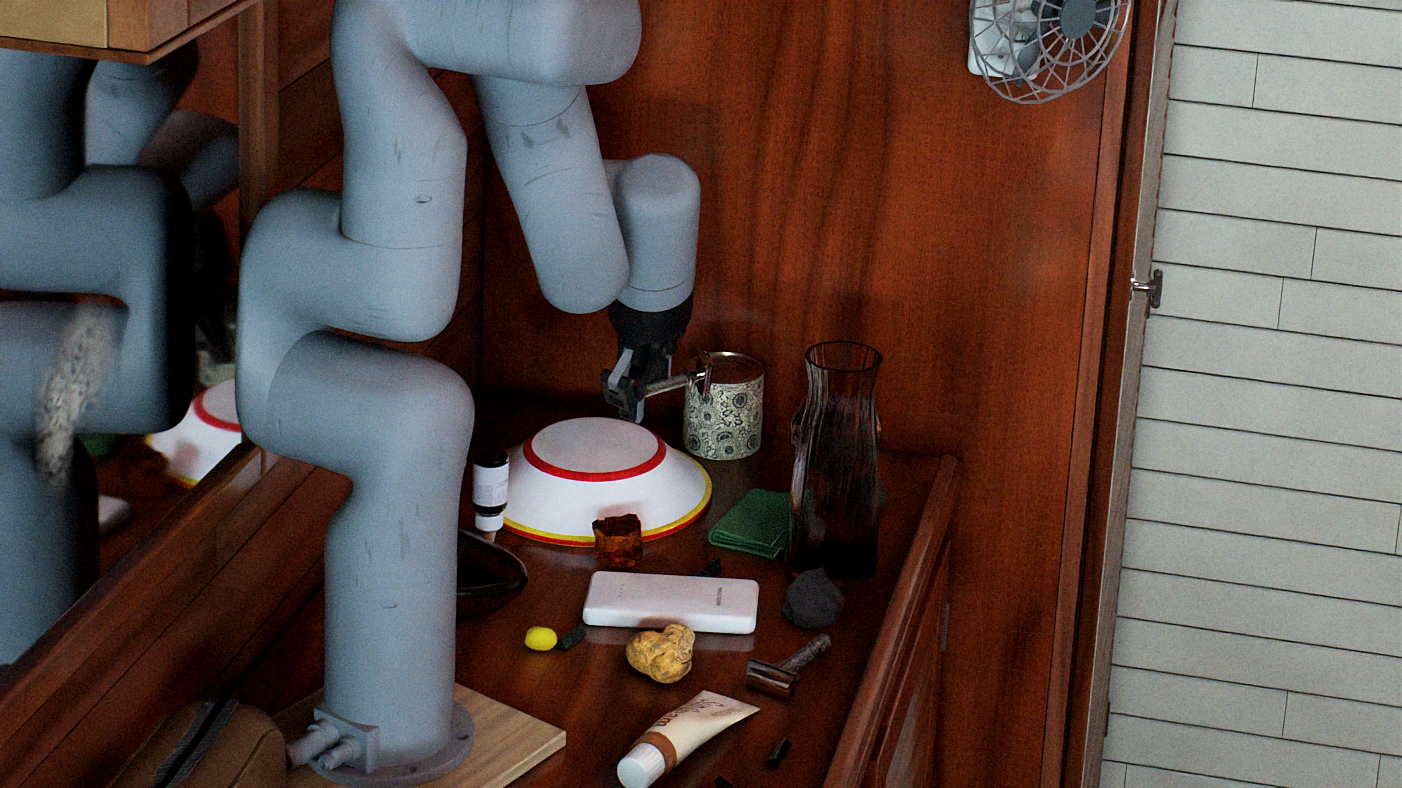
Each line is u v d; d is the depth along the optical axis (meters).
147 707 1.740
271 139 1.795
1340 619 3.026
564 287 1.947
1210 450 3.000
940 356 2.337
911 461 2.347
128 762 1.592
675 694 1.919
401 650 1.736
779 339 2.362
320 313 1.698
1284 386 2.962
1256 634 3.051
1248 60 2.866
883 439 2.370
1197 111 2.893
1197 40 2.871
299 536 1.997
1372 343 2.930
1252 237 2.921
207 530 1.757
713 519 2.206
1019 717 2.421
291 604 1.995
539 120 1.867
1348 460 2.972
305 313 1.707
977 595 2.395
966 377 2.338
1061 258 2.290
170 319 1.681
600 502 2.163
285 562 1.972
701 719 1.842
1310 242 2.910
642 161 2.033
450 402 1.703
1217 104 2.893
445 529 1.736
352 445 1.693
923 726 2.294
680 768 1.821
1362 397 2.947
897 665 2.003
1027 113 2.260
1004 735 2.429
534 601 2.044
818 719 1.898
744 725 1.883
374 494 1.695
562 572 2.095
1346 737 3.066
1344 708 3.056
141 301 1.633
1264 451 2.988
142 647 1.721
